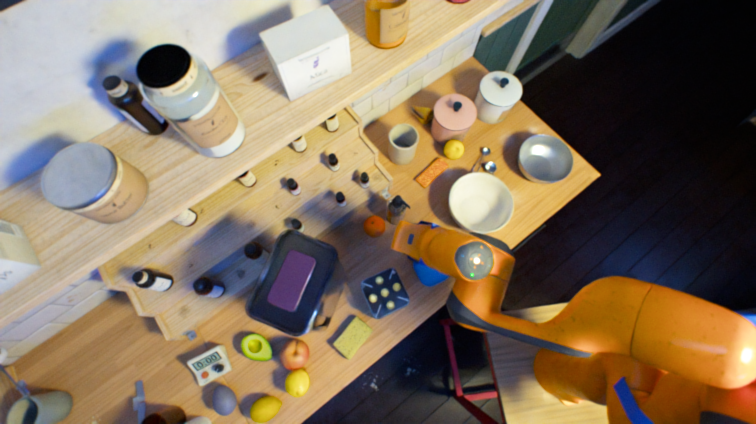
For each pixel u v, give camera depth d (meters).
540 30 1.872
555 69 2.382
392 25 0.613
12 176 0.582
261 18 0.644
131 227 0.559
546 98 2.305
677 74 2.345
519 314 1.091
